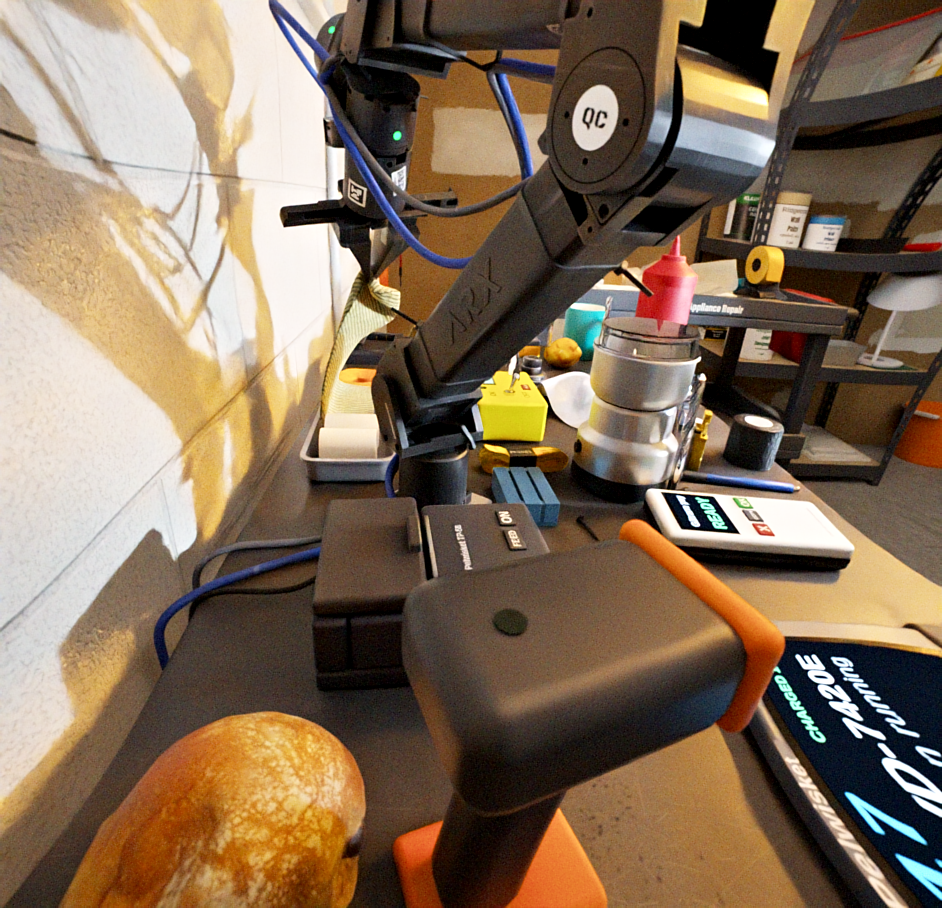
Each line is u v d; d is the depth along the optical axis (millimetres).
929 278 1888
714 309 1179
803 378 1276
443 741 135
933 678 310
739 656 147
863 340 2425
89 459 292
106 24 306
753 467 596
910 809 245
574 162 210
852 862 225
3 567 231
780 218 1787
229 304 499
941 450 2396
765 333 1952
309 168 794
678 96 181
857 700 288
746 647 149
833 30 1545
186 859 175
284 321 691
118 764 252
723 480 557
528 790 127
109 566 314
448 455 427
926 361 2483
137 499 346
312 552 406
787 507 471
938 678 311
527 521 368
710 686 142
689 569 173
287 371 712
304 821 186
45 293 250
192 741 209
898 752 265
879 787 249
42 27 266
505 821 168
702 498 477
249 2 513
